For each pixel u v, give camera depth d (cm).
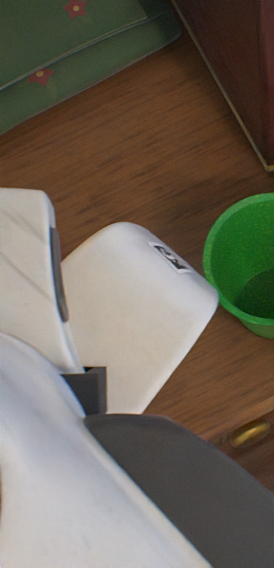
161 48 104.9
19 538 29.4
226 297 92.1
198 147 102.6
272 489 170.0
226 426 97.1
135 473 33.8
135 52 102.8
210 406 97.2
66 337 44.7
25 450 30.0
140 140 102.8
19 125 103.3
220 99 103.7
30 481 29.8
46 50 101.6
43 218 45.0
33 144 102.9
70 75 101.9
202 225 100.9
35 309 43.8
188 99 103.7
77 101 103.8
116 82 104.2
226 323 98.8
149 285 50.3
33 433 30.9
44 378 36.3
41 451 30.7
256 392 97.4
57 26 102.2
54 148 102.8
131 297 50.0
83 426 34.8
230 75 97.3
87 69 102.1
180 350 49.9
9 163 102.5
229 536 33.5
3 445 29.6
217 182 101.8
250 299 98.6
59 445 32.0
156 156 102.5
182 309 50.3
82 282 50.0
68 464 31.7
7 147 102.8
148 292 50.1
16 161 102.5
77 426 34.9
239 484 34.7
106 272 50.1
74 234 100.9
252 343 98.4
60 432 32.7
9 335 43.3
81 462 32.4
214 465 34.8
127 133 103.0
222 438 165.3
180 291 50.7
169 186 101.8
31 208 45.1
